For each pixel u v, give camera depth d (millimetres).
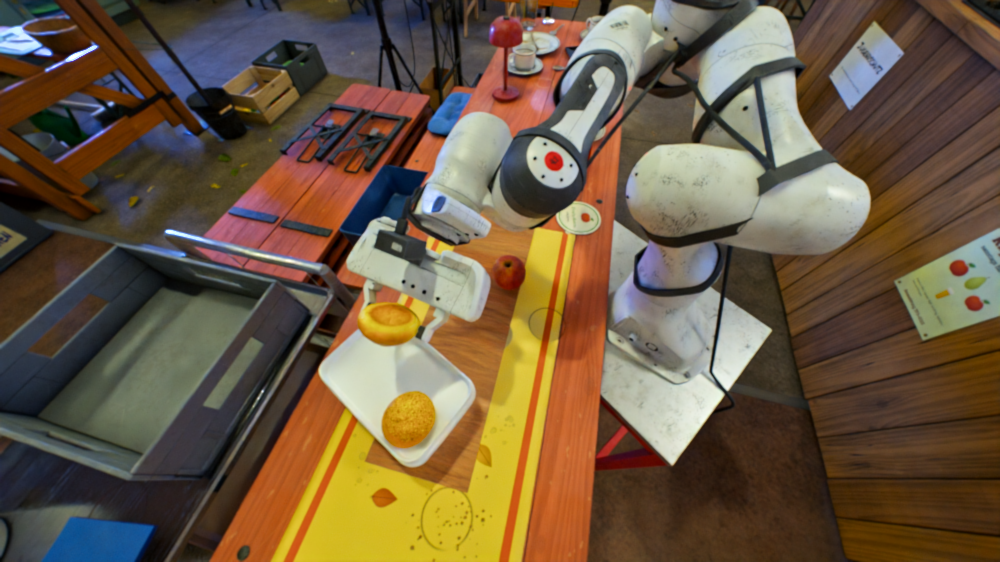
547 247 714
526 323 614
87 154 1749
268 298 528
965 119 923
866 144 1219
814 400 1208
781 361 1357
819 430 1163
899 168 1077
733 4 429
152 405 535
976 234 846
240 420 531
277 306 550
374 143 1573
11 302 1514
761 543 1033
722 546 1029
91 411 530
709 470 1143
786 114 363
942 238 918
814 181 335
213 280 613
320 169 1499
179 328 610
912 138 1060
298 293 663
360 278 1015
